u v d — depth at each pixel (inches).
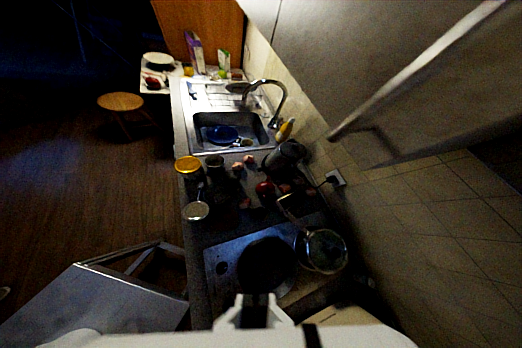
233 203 23.85
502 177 10.27
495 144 10.23
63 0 98.49
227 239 20.93
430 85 4.12
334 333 3.73
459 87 3.67
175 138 27.48
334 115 7.37
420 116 4.44
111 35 86.11
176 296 20.35
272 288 18.74
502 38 3.04
